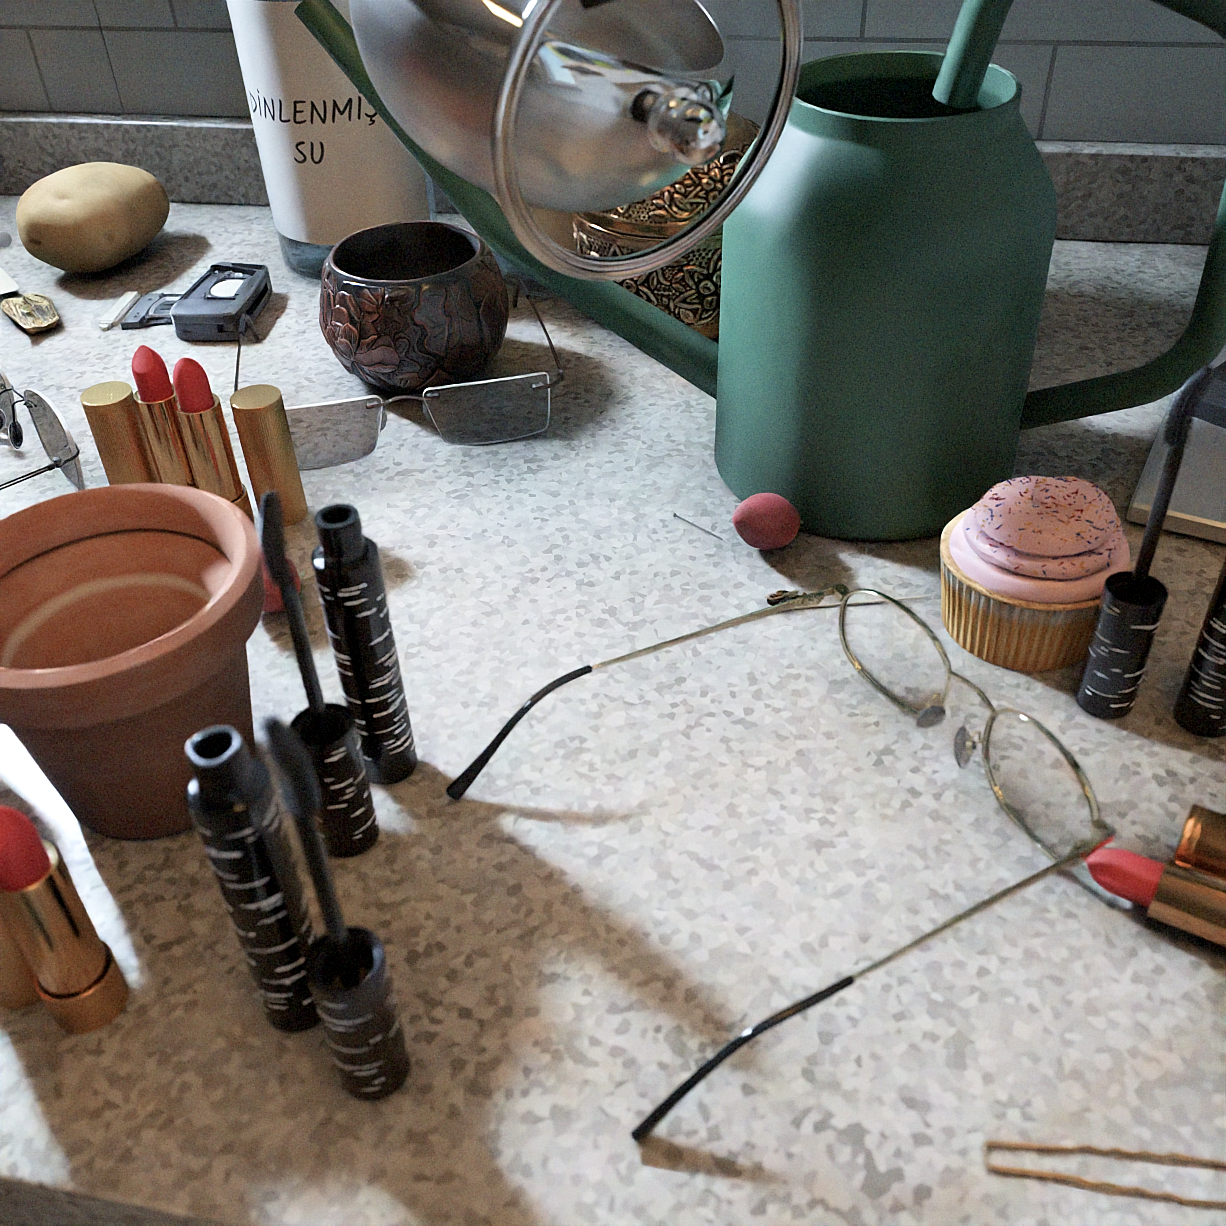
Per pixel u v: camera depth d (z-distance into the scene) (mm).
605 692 421
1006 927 342
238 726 375
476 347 567
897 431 449
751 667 429
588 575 473
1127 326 615
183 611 391
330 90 615
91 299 685
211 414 469
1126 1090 303
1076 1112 299
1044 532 394
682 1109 304
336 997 279
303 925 304
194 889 362
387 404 581
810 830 371
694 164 334
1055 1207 282
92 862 372
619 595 462
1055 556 397
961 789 381
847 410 447
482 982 334
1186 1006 321
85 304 680
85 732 336
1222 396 522
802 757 394
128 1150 301
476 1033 322
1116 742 394
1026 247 422
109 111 779
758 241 435
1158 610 374
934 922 344
